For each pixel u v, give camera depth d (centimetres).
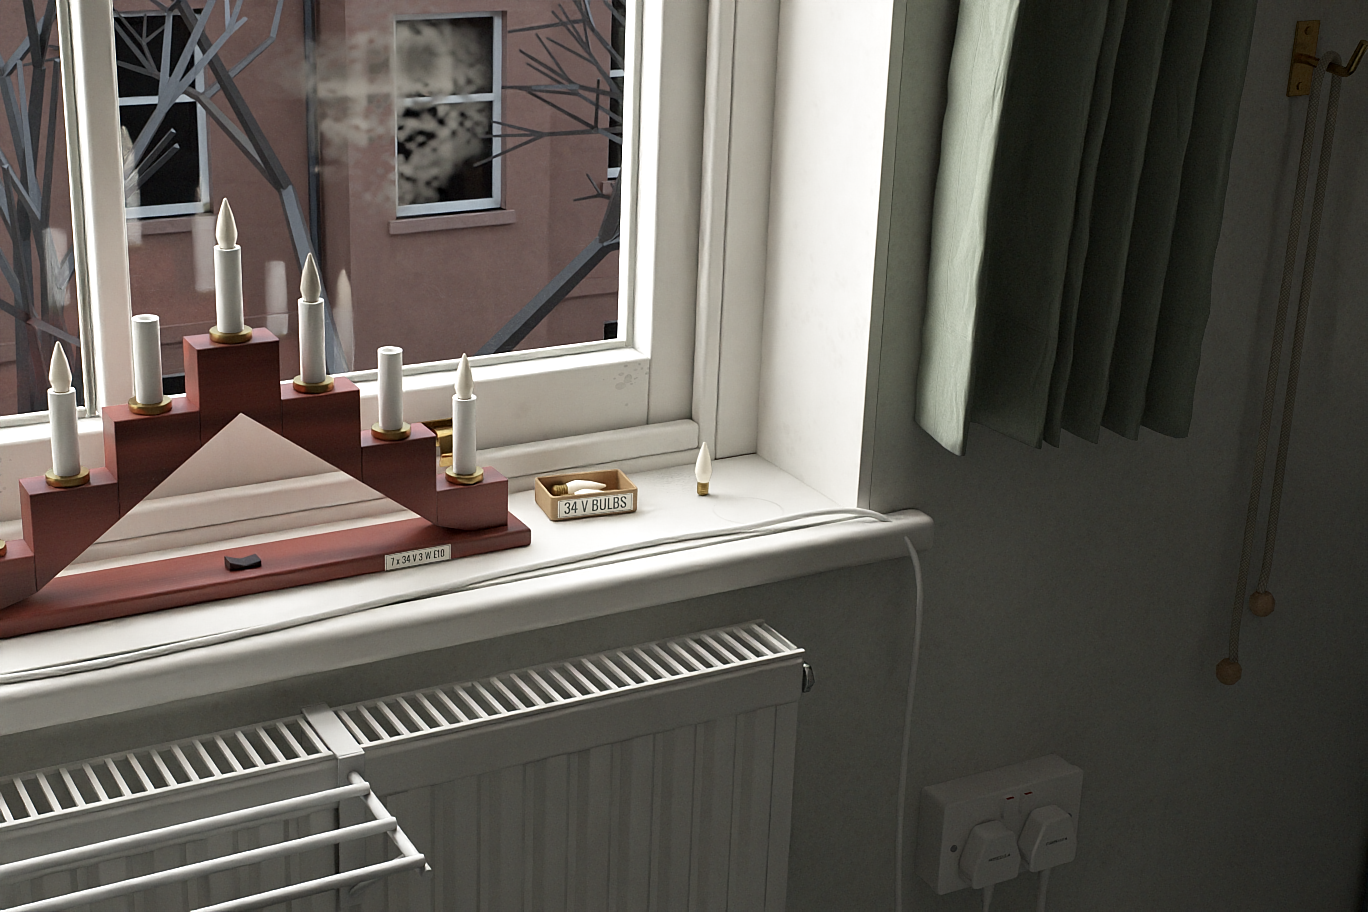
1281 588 185.8
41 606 134.9
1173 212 150.0
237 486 151.4
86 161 139.6
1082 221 148.0
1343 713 195.9
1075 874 184.6
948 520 163.6
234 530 150.1
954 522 164.0
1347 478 185.3
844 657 162.9
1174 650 181.5
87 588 137.8
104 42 137.1
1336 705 195.0
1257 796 193.6
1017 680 173.2
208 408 136.3
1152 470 173.0
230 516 149.5
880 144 149.0
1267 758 192.6
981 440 162.6
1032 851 172.5
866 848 170.8
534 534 152.8
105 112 138.6
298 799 127.3
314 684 140.1
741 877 153.4
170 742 132.9
